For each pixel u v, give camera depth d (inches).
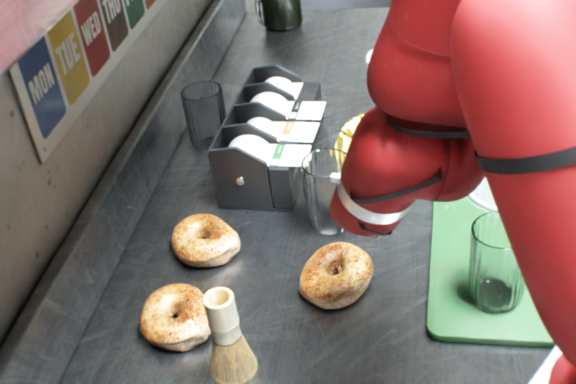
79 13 34.50
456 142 24.05
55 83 32.40
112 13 38.26
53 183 32.75
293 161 38.49
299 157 38.74
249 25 61.63
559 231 15.33
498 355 30.00
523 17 13.91
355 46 55.92
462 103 15.85
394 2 20.48
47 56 31.61
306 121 41.97
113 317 34.46
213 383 30.54
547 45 13.85
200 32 51.51
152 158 42.26
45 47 31.41
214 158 38.59
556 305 16.50
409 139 23.67
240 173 38.83
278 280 35.35
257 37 59.35
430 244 36.23
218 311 28.15
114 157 39.38
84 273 33.75
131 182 39.23
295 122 41.77
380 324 32.25
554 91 14.04
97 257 35.14
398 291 33.80
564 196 14.87
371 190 24.87
